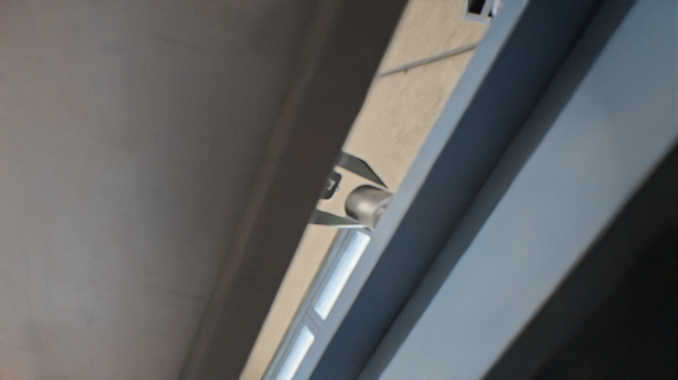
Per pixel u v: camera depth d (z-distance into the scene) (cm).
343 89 15.1
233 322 19.5
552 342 18.0
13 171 19.5
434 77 112.8
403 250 23.9
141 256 21.4
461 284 21.6
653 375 27.8
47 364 24.5
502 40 19.4
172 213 20.4
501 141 21.2
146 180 19.7
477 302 20.3
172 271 21.8
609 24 17.9
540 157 19.2
